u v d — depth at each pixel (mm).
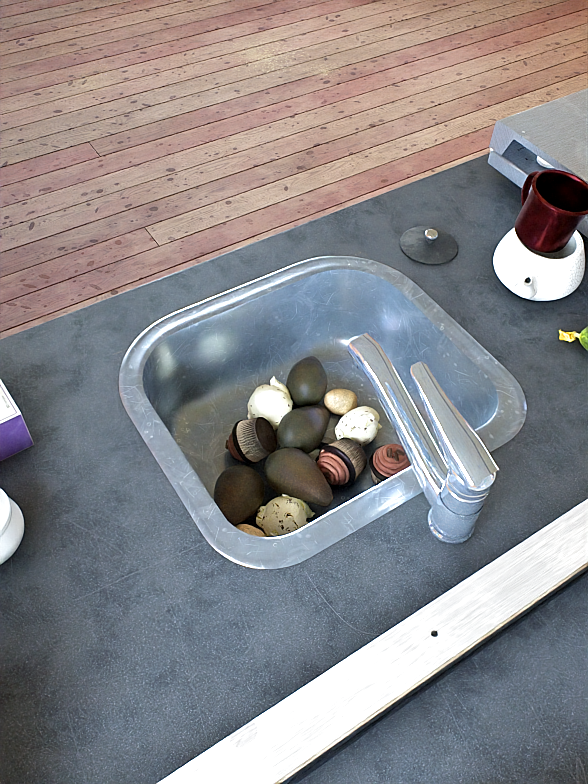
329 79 3281
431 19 3696
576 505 853
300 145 2942
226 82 3230
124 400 922
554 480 873
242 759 605
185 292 1052
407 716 698
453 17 3720
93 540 801
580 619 765
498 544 817
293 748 612
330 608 763
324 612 760
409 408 802
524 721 699
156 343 985
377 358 804
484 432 911
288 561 792
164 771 660
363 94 3211
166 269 2452
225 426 1088
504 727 695
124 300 1037
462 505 757
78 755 666
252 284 1065
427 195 1220
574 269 1019
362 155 2914
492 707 706
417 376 749
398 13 3725
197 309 1029
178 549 798
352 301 1134
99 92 3137
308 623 752
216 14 3642
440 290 1075
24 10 3590
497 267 1060
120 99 3109
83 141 2902
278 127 3019
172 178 2770
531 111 1200
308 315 1135
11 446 856
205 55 3375
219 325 1039
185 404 1093
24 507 824
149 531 811
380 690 645
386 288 1088
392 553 805
